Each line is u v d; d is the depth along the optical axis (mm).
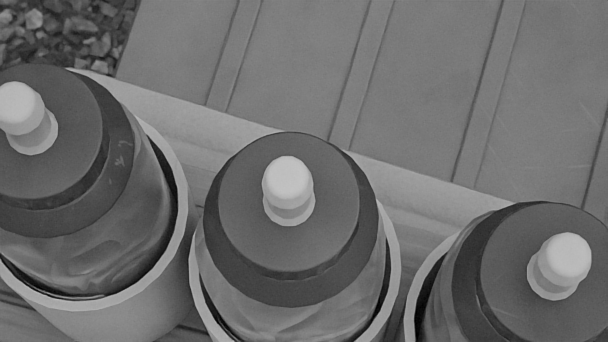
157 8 1224
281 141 500
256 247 491
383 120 1204
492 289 486
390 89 1210
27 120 472
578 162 1193
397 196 739
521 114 1204
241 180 497
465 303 509
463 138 1196
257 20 1227
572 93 1208
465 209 737
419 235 716
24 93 471
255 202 495
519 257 489
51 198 499
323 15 1228
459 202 738
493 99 1202
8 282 600
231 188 496
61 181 497
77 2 1565
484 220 520
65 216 517
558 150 1195
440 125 1202
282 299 512
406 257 713
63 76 507
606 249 489
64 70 507
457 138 1199
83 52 1553
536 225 492
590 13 1225
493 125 1201
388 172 743
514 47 1218
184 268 639
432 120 1203
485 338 505
